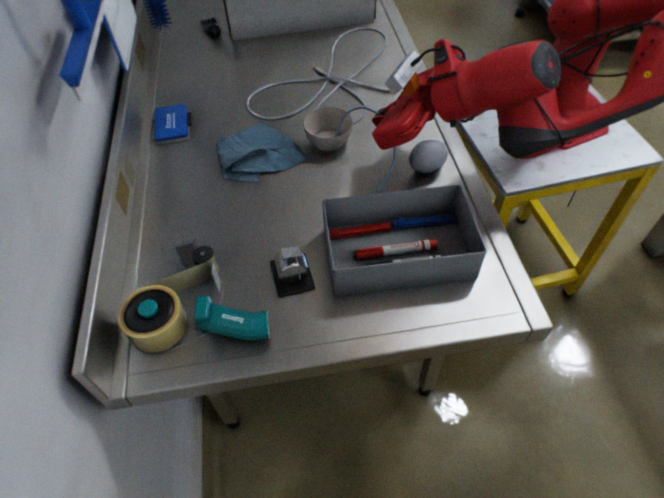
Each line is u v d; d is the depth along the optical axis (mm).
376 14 1367
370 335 764
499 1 3011
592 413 1474
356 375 1567
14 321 566
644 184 1293
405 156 1011
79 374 639
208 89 1172
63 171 748
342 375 1568
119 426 818
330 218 878
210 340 766
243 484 1379
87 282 726
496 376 1552
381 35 1300
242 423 1483
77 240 761
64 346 673
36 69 709
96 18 754
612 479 1362
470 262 778
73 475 647
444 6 2991
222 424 1483
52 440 609
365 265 821
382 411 1494
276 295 814
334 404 1511
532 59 705
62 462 625
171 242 889
